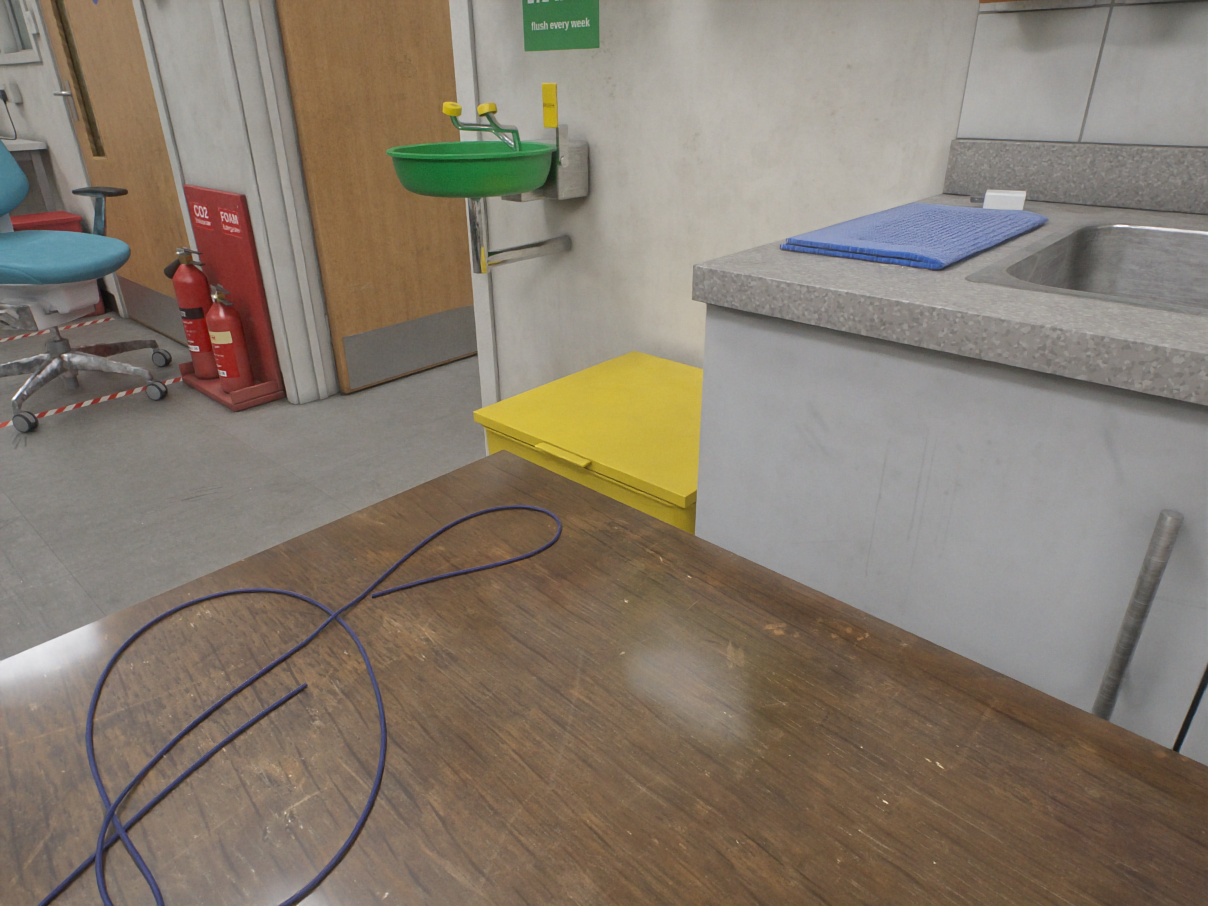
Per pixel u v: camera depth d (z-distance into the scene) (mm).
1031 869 348
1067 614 575
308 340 2728
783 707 439
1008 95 990
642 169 1420
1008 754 407
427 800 385
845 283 614
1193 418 482
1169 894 337
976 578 615
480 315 1868
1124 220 858
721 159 1303
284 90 2428
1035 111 976
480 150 1500
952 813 375
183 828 373
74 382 2882
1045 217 838
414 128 2740
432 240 2928
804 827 369
